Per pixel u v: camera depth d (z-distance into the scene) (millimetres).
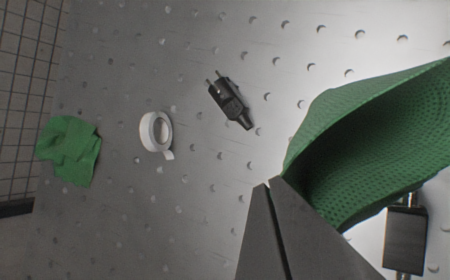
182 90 572
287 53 498
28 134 1108
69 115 675
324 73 476
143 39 605
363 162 119
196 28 561
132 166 614
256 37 518
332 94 165
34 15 1025
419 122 139
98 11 649
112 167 634
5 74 999
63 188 687
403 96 151
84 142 644
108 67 638
